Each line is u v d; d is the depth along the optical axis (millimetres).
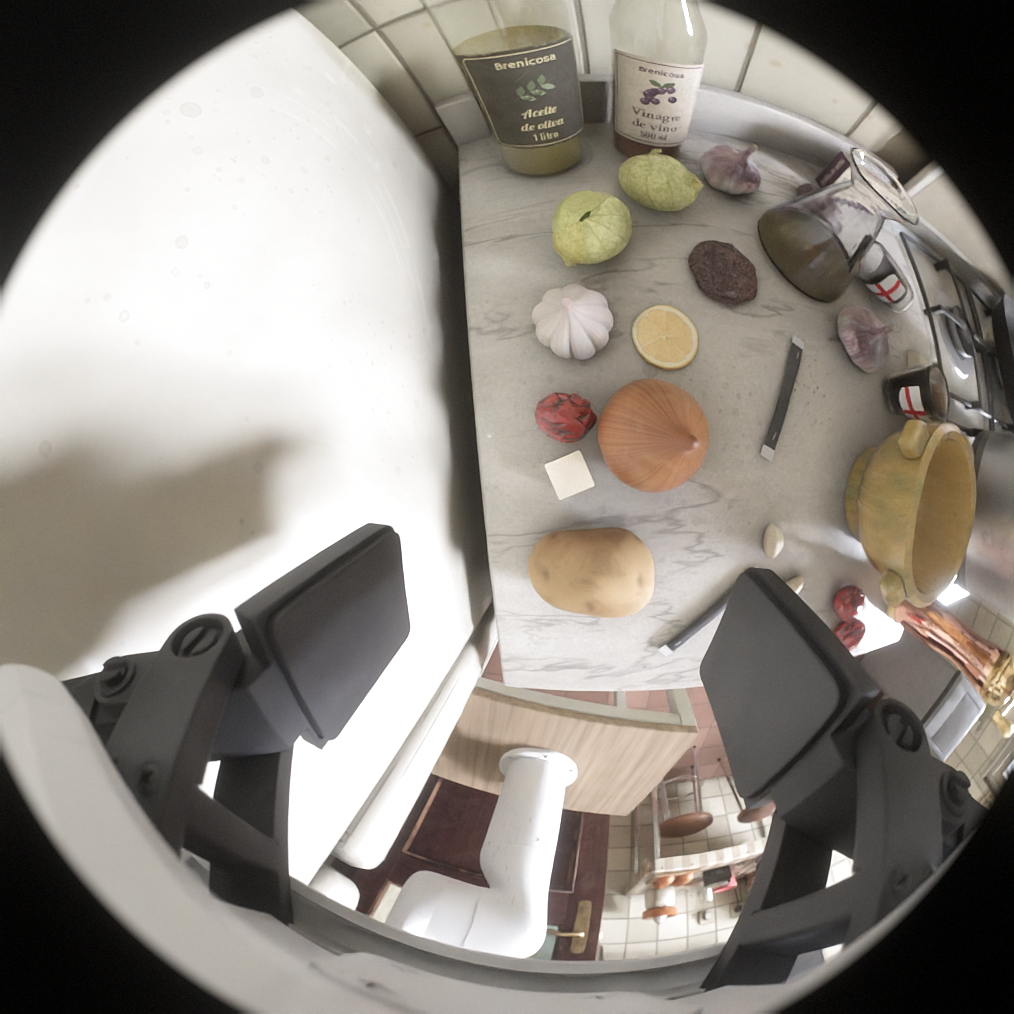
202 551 65
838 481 168
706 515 209
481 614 316
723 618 58
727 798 1095
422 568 204
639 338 187
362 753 122
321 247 93
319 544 117
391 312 159
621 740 352
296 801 74
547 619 260
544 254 186
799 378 160
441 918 134
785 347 157
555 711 369
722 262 143
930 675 380
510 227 183
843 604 168
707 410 190
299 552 106
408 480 190
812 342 147
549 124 97
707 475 202
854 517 158
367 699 135
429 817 825
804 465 176
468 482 292
